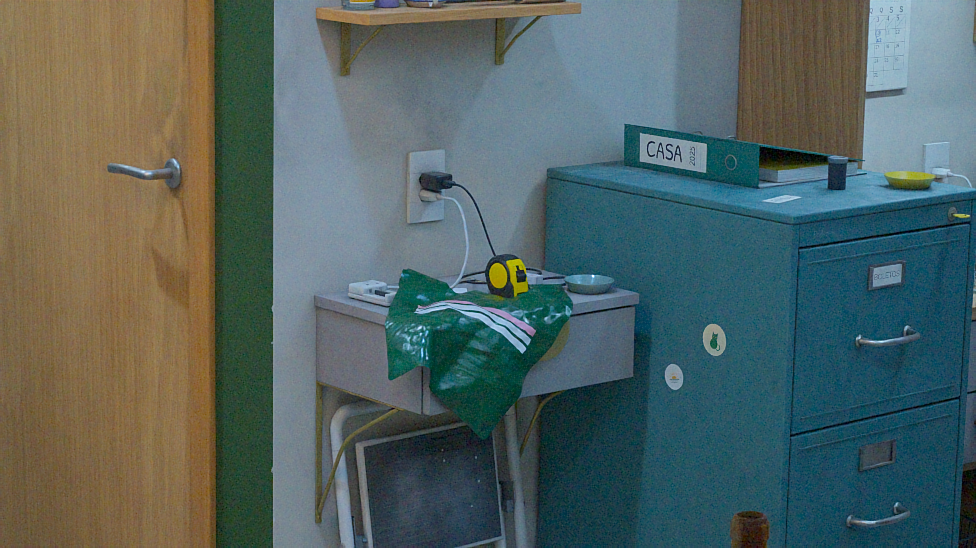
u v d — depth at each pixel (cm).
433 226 410.7
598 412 419.9
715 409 397.8
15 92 448.5
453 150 410.9
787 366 384.7
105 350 433.8
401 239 406.6
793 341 384.7
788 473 389.4
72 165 435.5
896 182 407.5
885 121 482.7
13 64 447.9
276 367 393.8
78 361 441.6
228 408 404.8
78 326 440.2
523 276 394.6
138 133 417.3
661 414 407.8
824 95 437.1
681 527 407.1
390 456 407.3
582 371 397.2
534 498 436.3
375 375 386.4
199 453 410.5
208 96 397.0
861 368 396.7
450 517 416.1
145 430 426.3
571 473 427.1
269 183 388.4
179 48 404.5
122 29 417.6
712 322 396.1
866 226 391.9
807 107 440.6
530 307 386.4
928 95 490.2
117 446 434.3
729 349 393.7
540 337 385.5
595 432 421.1
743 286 389.7
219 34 394.6
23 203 450.7
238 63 391.4
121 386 430.9
